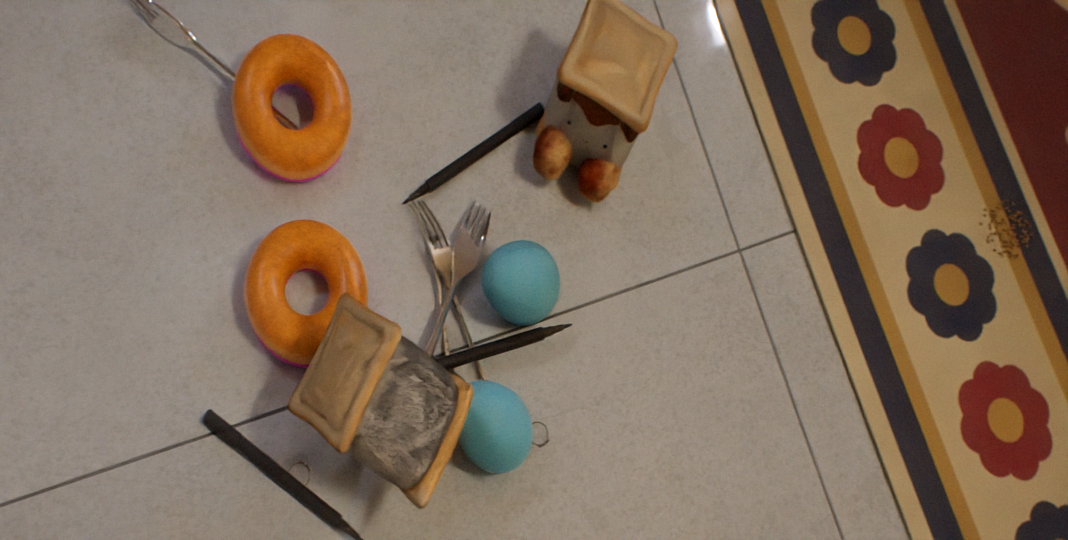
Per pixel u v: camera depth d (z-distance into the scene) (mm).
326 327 876
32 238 892
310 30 984
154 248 907
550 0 1036
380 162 962
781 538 934
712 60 1049
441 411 805
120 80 940
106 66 941
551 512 905
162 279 901
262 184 938
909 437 974
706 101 1036
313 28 985
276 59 921
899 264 1019
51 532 835
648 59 921
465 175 973
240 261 916
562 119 944
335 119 925
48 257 890
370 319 789
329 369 792
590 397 938
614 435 933
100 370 873
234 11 976
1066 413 1006
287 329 870
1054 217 1060
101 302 887
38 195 902
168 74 949
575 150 960
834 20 1078
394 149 968
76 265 892
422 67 994
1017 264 1040
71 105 927
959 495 967
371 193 953
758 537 931
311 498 863
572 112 933
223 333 898
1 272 880
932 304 1013
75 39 943
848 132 1047
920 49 1086
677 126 1024
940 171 1053
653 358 958
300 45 928
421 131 977
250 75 912
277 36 928
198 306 900
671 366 959
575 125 939
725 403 958
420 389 790
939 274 1023
